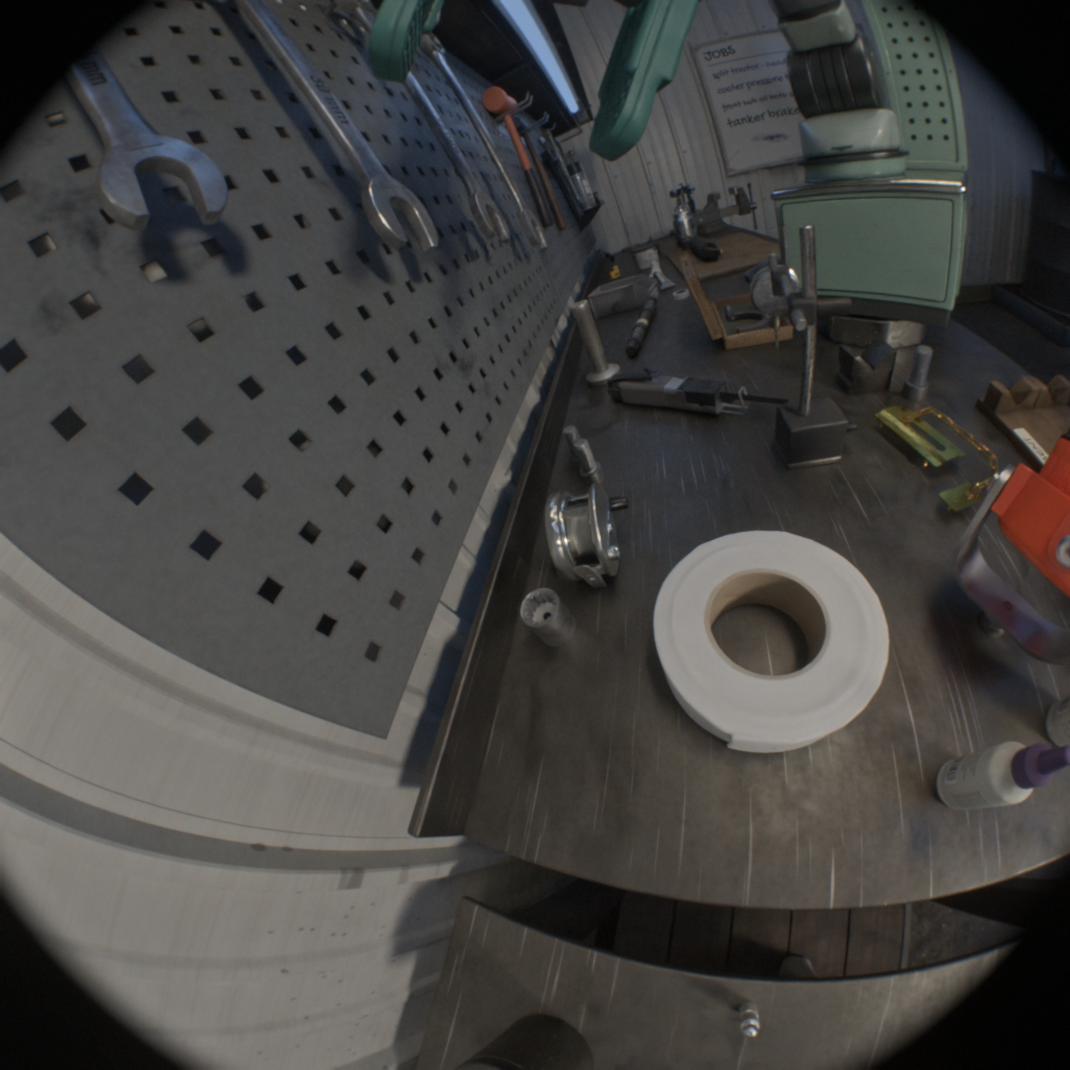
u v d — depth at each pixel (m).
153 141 0.055
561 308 0.703
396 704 0.199
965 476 0.207
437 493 0.265
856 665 0.151
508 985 0.154
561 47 0.490
